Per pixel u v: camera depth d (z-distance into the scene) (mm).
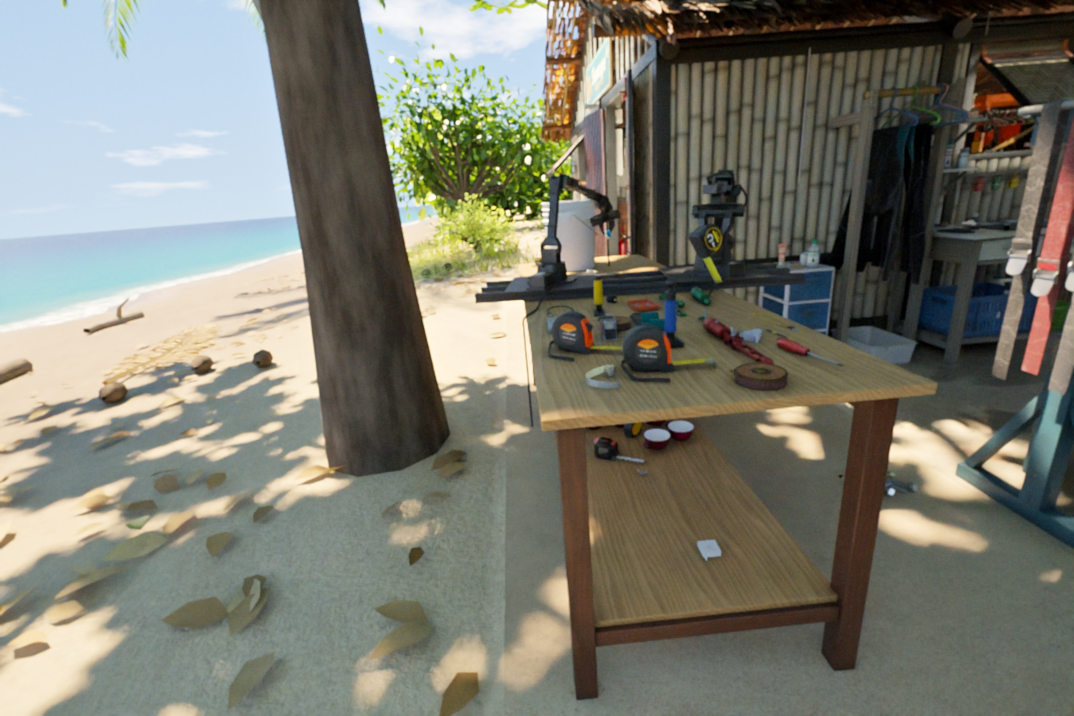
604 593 1252
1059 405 1560
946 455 2110
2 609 1675
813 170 3264
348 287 2140
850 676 1221
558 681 1267
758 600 1195
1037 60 3065
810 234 3383
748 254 3408
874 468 1056
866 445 1040
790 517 1806
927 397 2650
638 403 965
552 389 1069
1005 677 1189
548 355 1297
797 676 1231
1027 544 1592
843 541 1148
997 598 1405
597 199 2270
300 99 1921
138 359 5122
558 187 2035
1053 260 1439
